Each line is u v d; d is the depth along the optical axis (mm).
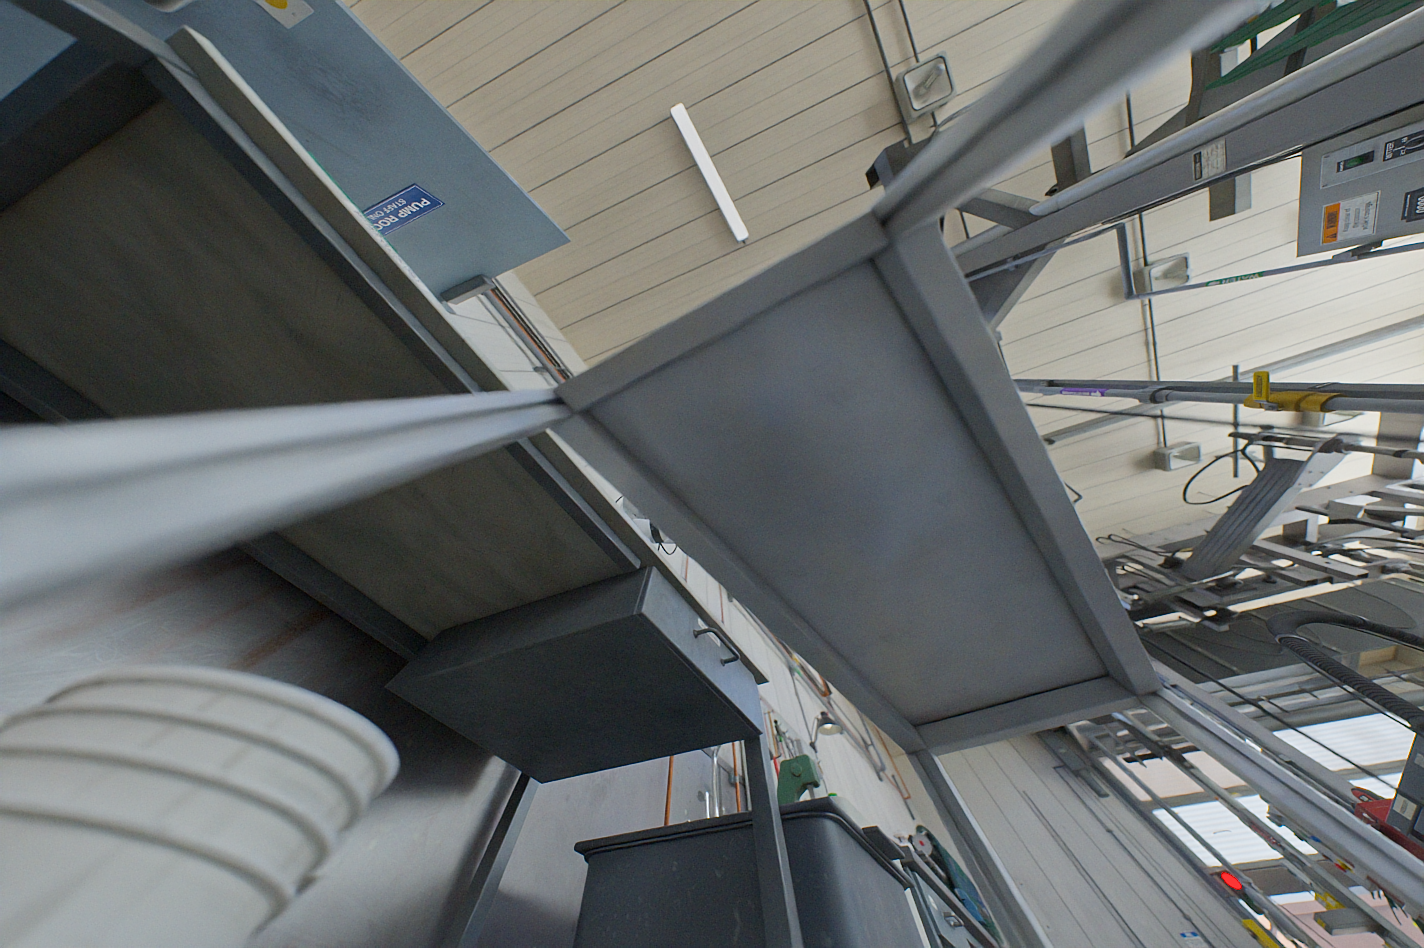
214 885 153
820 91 2319
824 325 315
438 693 573
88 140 374
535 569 632
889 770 4870
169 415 512
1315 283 2786
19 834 134
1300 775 1899
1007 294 1854
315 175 393
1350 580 2684
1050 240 1516
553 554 618
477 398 202
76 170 392
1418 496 2927
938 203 203
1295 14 1469
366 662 643
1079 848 4159
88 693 186
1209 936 3398
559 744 635
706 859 565
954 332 283
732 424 355
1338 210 938
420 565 629
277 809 174
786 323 315
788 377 335
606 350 3018
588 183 2530
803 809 570
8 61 458
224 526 85
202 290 442
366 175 809
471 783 678
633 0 2148
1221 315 2886
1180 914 3554
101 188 399
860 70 2276
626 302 2859
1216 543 2849
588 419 332
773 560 428
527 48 2238
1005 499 391
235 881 158
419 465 146
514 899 637
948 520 403
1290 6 1359
